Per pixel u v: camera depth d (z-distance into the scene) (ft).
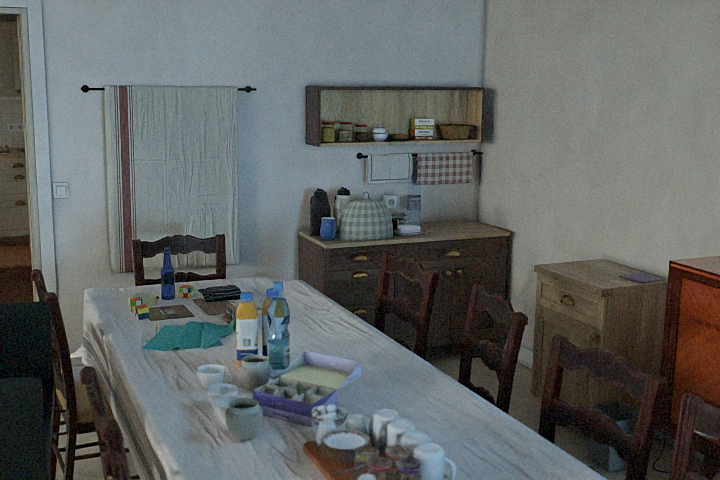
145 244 14.217
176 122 16.316
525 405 15.937
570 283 14.171
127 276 16.731
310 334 11.434
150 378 9.655
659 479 13.131
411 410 8.956
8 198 28.628
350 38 17.607
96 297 12.777
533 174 17.443
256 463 7.720
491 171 18.847
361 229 16.870
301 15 17.136
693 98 13.475
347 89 17.075
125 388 9.532
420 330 12.346
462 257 17.826
